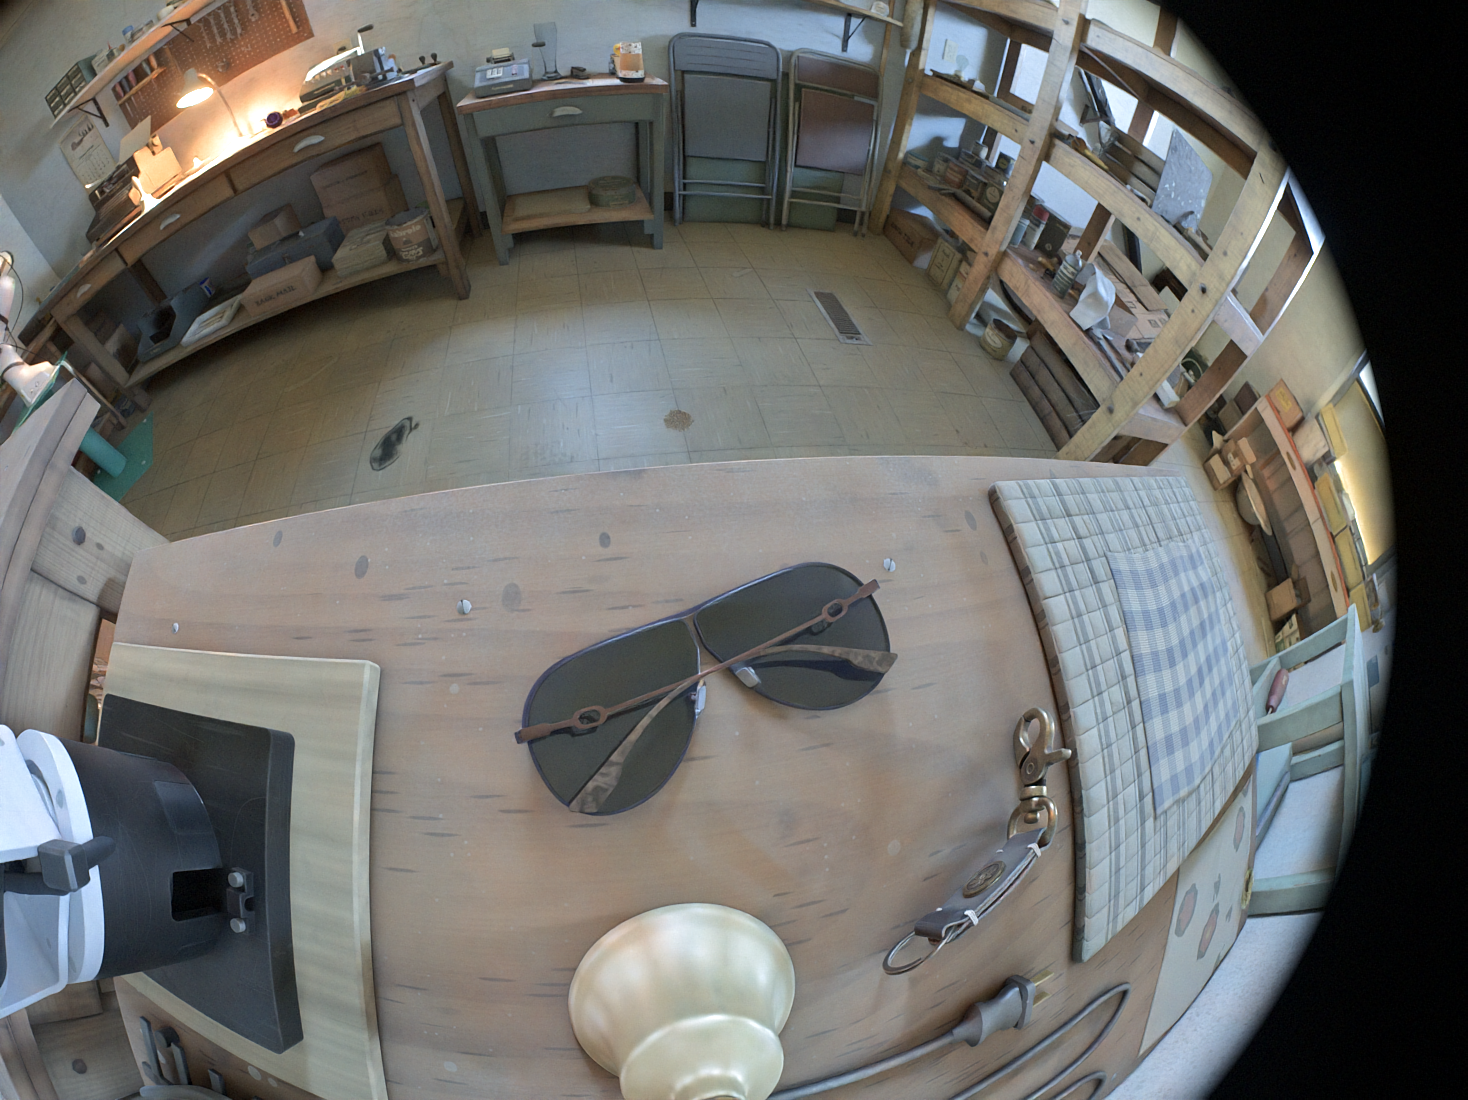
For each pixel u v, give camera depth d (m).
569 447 1.166
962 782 0.136
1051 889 0.104
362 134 0.847
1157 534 0.149
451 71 1.039
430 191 1.091
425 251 1.323
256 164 0.817
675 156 1.358
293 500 1.197
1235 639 0.101
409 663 0.178
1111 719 0.118
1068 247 1.150
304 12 0.598
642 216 1.422
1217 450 0.834
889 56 0.801
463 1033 0.115
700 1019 0.079
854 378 1.208
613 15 0.863
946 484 0.190
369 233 1.351
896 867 0.127
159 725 0.146
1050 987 0.079
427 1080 0.104
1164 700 0.111
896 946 0.111
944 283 1.390
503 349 1.357
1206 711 0.095
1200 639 0.114
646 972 0.108
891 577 0.174
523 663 0.175
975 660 0.155
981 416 1.127
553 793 0.143
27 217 0.646
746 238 1.588
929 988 0.101
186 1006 0.100
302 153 0.843
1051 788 0.124
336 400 1.355
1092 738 0.118
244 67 0.715
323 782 0.149
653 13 0.847
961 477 0.191
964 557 0.174
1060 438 1.026
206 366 1.646
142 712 0.149
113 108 0.524
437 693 0.173
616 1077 0.104
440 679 0.175
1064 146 0.431
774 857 0.137
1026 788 0.115
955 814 0.131
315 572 0.200
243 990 0.099
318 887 0.132
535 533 0.197
